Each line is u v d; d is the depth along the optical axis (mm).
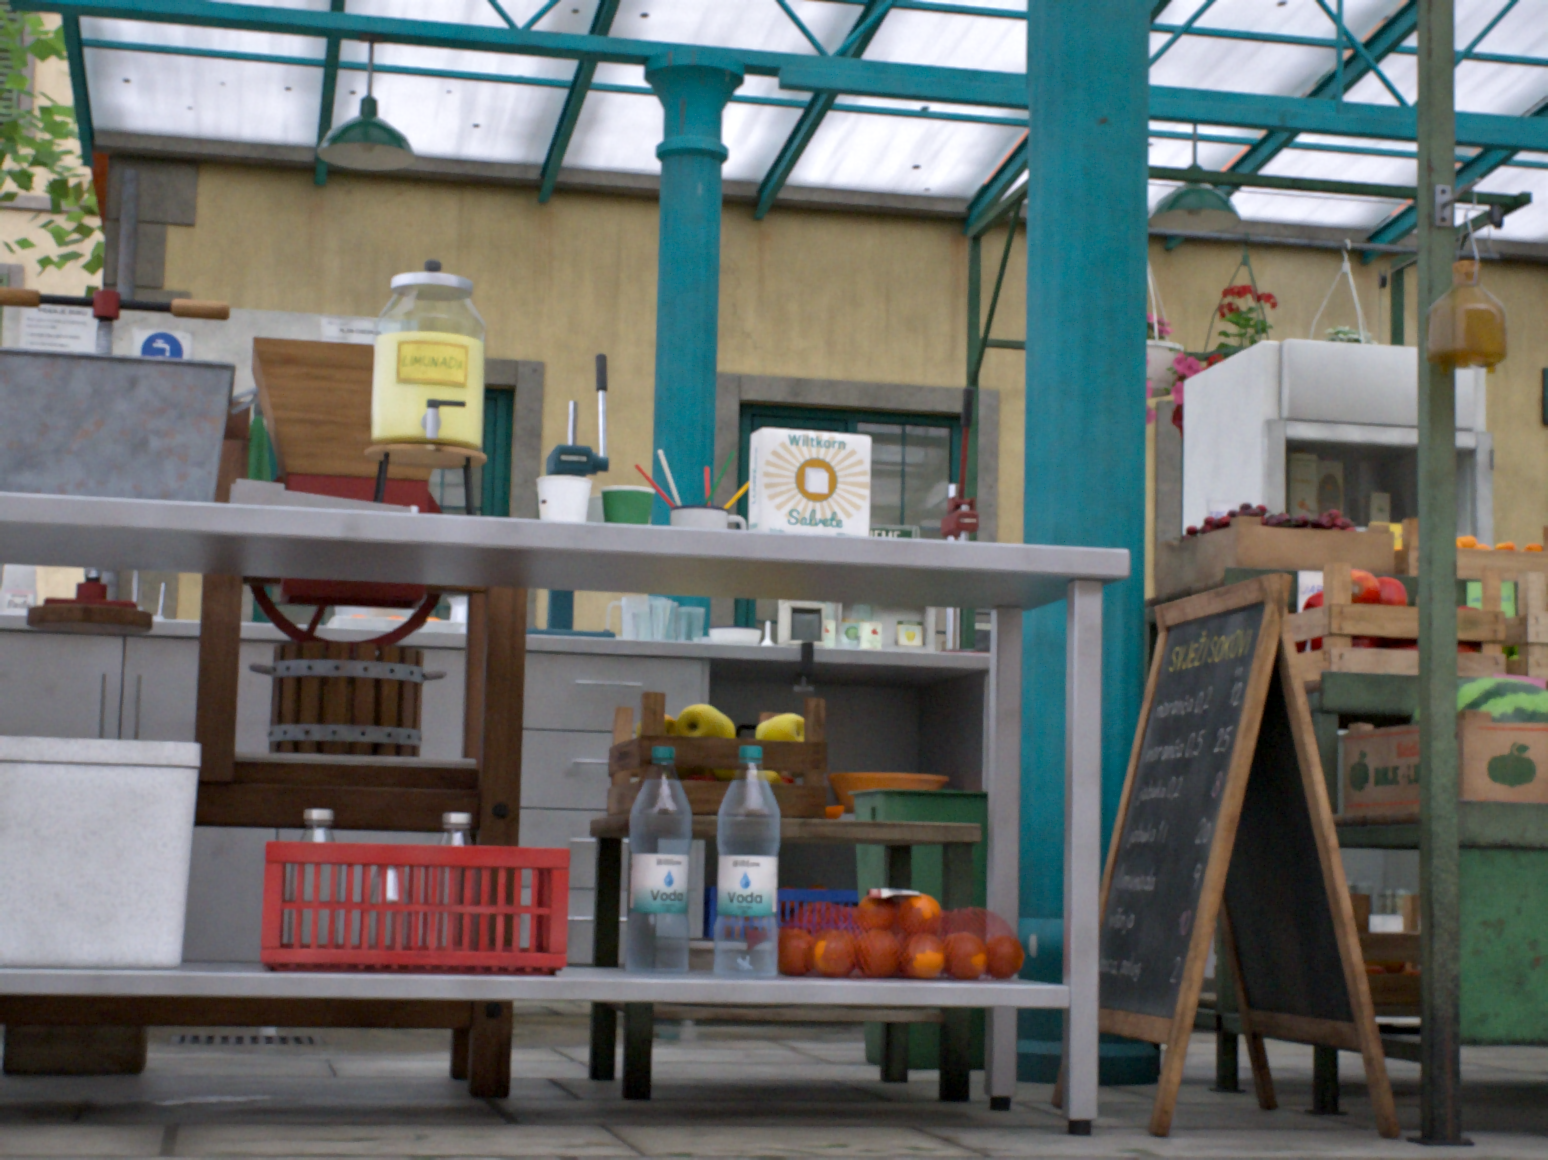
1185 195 9519
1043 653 4648
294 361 4080
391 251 12710
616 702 6034
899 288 13216
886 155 12638
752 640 6269
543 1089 4137
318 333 6576
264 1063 4570
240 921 5812
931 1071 4747
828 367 13097
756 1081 4407
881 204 13138
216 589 3957
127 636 5826
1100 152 4713
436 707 5949
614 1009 4267
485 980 3425
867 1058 4947
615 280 12922
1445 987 3589
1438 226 3706
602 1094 4066
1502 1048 5966
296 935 3450
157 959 3416
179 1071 4347
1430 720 3627
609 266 12923
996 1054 3943
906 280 13228
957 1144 3405
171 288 12477
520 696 4034
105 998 3871
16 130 15981
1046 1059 4520
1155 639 4887
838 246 13174
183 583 12345
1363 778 4002
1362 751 4011
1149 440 13404
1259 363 6547
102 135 12387
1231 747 3708
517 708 4031
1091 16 4741
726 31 11196
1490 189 13066
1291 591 4541
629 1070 3978
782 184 12608
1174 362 8524
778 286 13088
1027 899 4633
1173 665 4047
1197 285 13546
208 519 3384
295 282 12600
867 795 4934
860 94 8430
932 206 13192
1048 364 4705
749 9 10971
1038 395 4709
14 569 6330
